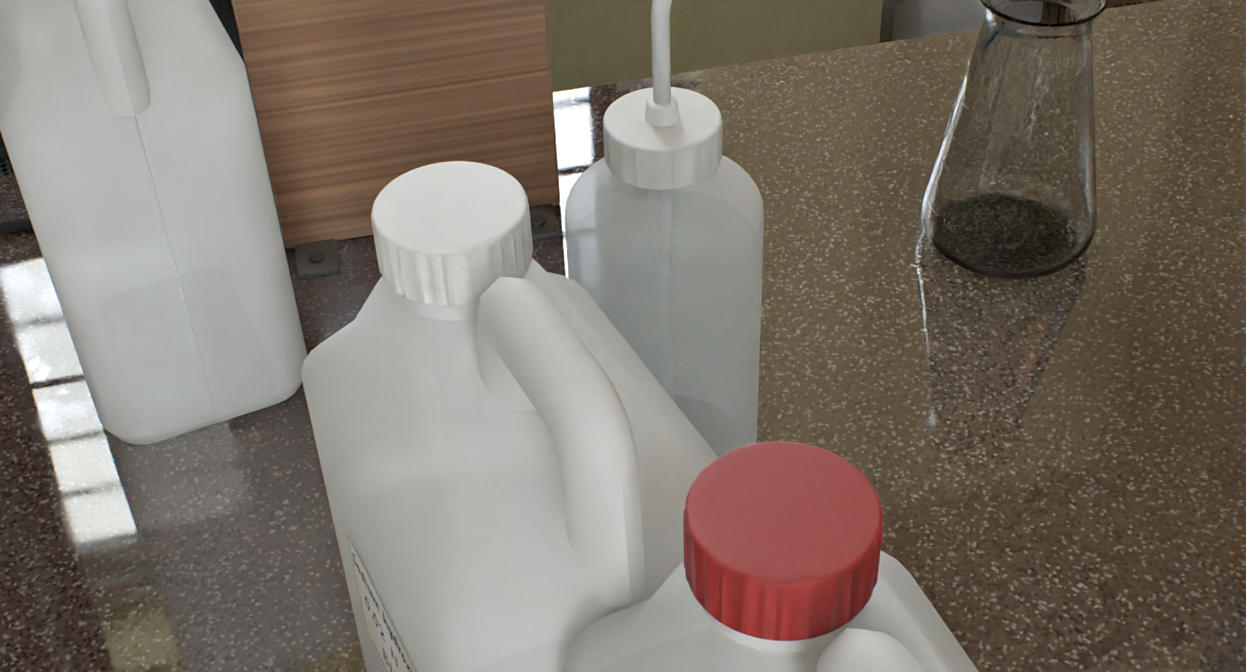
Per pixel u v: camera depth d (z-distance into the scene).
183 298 0.637
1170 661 0.579
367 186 0.774
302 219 0.777
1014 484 0.649
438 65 0.740
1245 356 0.703
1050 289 0.744
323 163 0.760
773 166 0.828
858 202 0.801
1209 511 0.634
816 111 0.866
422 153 0.769
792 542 0.333
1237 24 0.921
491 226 0.422
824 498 0.343
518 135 0.775
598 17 2.139
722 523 0.338
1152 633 0.589
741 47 2.220
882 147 0.838
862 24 2.241
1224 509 0.635
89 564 0.633
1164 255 0.760
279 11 0.705
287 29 0.711
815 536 0.334
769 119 0.862
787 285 0.753
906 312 0.734
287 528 0.644
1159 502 0.639
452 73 0.744
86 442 0.687
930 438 0.671
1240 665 0.577
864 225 0.786
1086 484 0.648
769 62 0.907
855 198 0.804
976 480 0.652
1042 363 0.705
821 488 0.345
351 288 0.762
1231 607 0.597
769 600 0.328
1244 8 0.935
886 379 0.700
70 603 0.618
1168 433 0.669
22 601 0.620
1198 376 0.695
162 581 0.625
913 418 0.681
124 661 0.596
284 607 0.613
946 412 0.683
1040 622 0.595
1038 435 0.670
